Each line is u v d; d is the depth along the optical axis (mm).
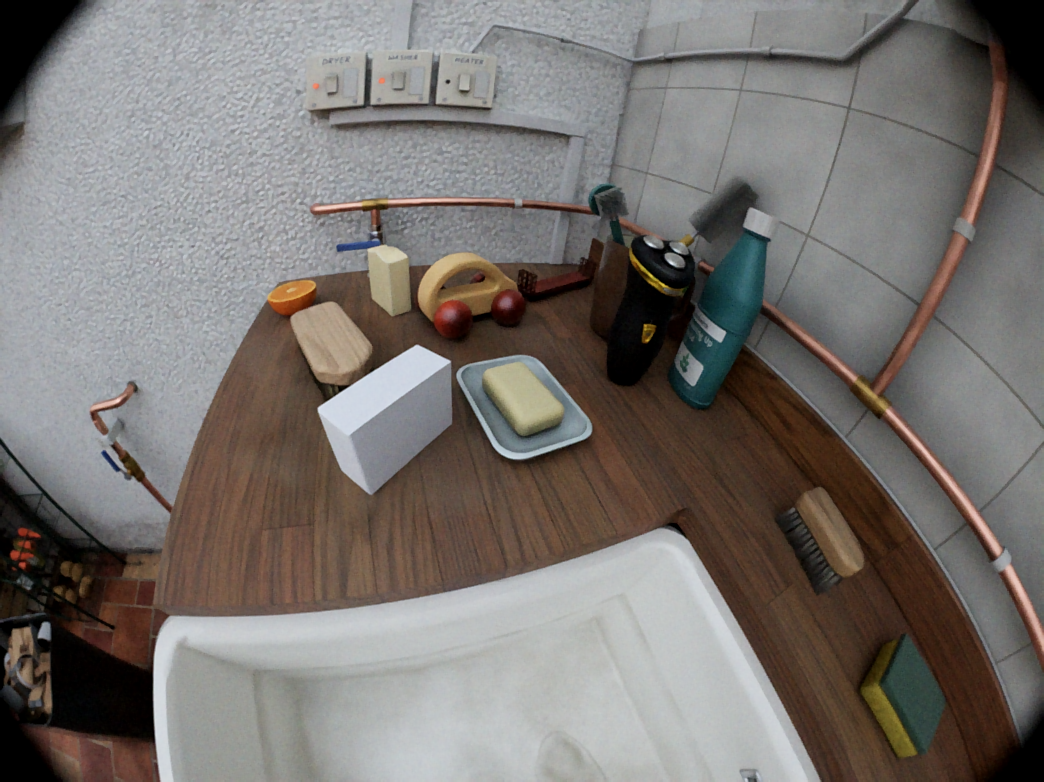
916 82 83
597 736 280
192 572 149
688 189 398
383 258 375
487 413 297
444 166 465
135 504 611
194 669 130
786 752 122
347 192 437
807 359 293
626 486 267
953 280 130
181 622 137
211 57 190
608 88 433
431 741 257
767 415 343
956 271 125
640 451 298
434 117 391
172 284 385
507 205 506
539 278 573
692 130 355
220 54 195
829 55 139
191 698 111
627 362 338
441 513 229
